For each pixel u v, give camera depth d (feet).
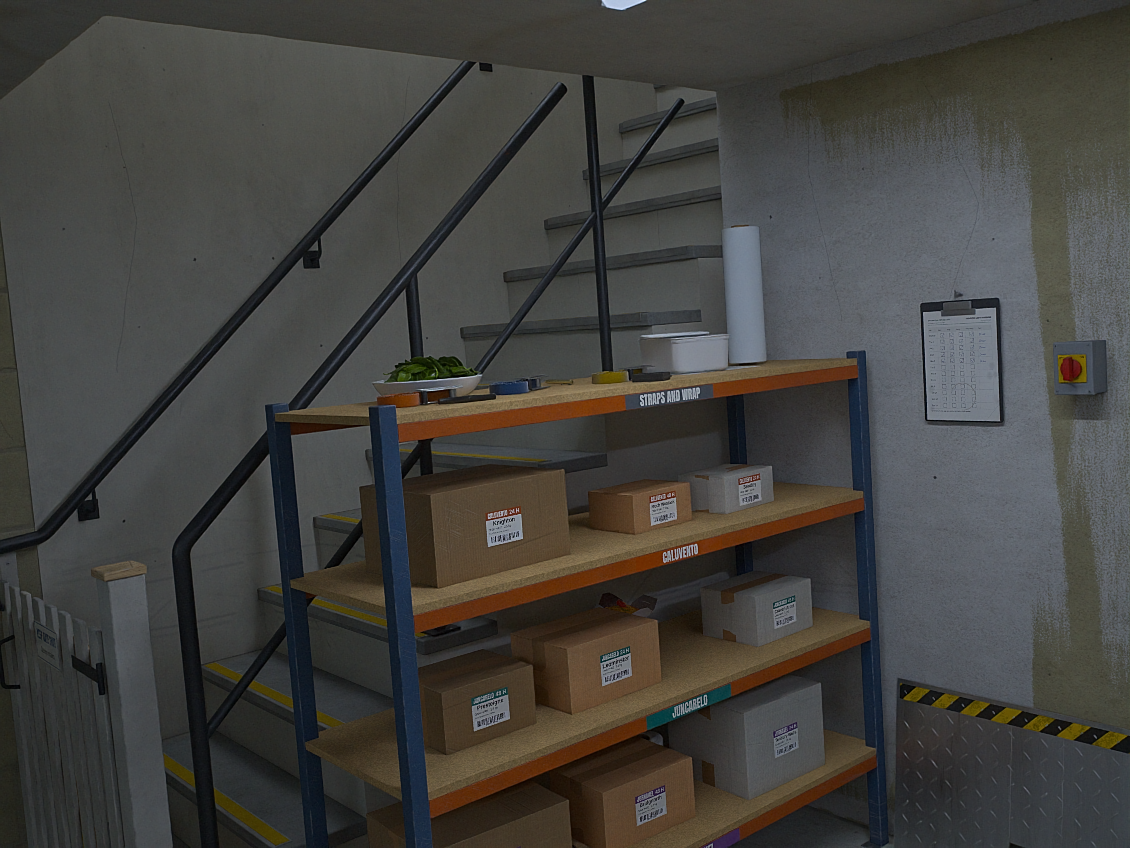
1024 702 9.575
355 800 9.093
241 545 11.668
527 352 12.546
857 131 10.231
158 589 11.107
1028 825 9.490
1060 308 8.960
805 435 11.070
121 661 7.673
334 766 9.322
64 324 10.480
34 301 10.304
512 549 7.971
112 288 10.760
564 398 7.882
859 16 8.903
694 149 13.083
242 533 11.673
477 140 13.544
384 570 7.043
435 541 7.504
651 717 8.502
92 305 10.642
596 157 10.539
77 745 8.519
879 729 10.486
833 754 10.409
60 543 10.494
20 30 7.686
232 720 10.953
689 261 11.470
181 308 11.205
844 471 10.756
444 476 8.376
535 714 8.290
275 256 11.855
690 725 10.040
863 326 10.411
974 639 9.877
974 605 9.841
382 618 10.098
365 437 12.610
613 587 10.692
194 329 11.296
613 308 12.433
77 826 8.843
